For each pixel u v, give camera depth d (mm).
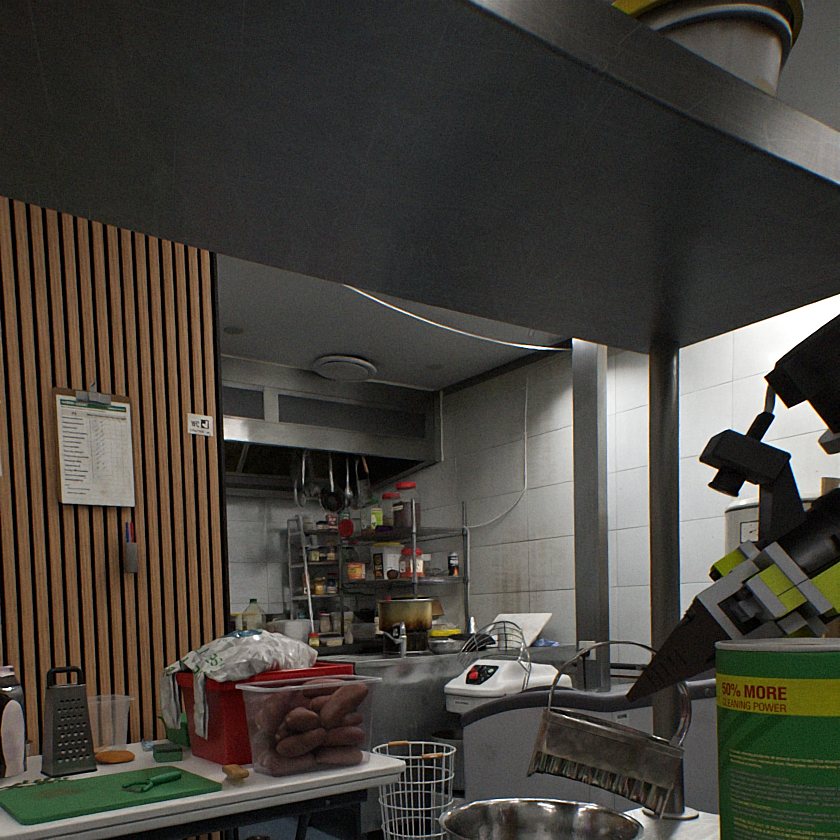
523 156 413
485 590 4957
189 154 399
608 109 380
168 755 1926
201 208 450
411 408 5090
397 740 3695
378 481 5664
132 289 2300
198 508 2428
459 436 5092
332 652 5075
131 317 2299
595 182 442
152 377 2348
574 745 466
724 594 415
